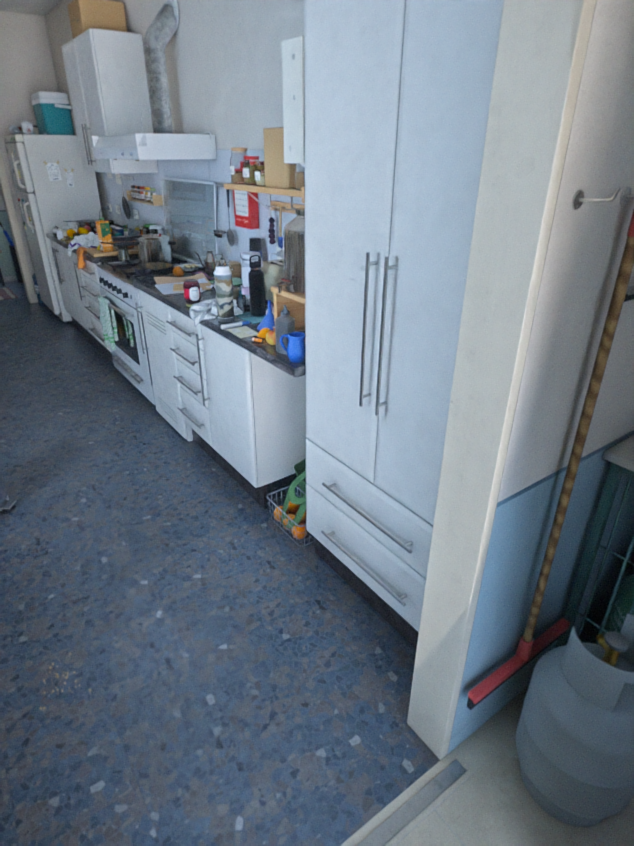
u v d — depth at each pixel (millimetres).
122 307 3574
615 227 1003
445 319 1312
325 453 1963
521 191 883
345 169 1464
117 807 1440
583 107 818
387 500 1716
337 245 1579
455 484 1195
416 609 1741
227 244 3383
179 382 3031
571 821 1396
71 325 5417
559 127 806
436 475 1490
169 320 2900
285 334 1947
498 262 954
